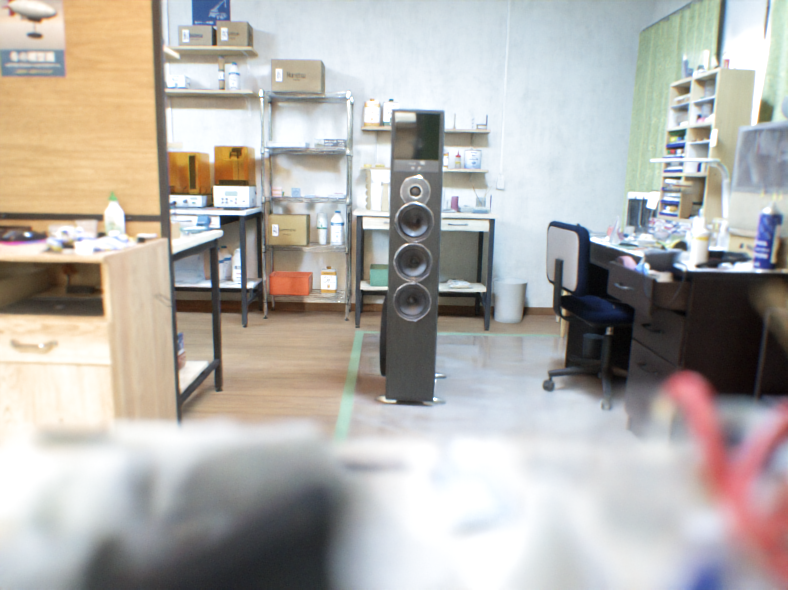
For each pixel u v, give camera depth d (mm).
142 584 61
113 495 245
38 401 1540
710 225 2459
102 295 1758
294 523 79
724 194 2443
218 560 69
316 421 2324
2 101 1820
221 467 300
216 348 2576
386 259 4188
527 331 3798
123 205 1886
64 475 266
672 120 2836
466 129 3855
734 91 2400
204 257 4176
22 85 1811
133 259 1641
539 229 4155
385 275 3915
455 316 4169
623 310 2504
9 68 1800
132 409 1653
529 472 361
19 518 259
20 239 1642
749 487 271
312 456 86
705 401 330
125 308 1597
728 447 346
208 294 4228
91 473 258
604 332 3038
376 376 2871
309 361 3078
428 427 2294
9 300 1650
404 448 390
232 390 2635
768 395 1777
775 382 1788
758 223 1838
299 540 81
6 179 1866
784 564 253
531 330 3826
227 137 4018
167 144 1871
